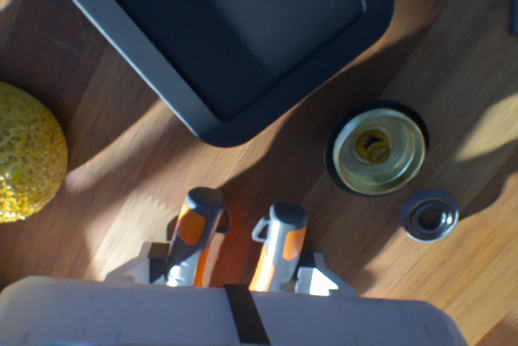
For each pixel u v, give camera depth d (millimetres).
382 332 190
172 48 163
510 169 251
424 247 270
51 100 219
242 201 249
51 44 208
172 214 250
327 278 233
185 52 164
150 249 241
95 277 265
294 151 238
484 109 234
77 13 203
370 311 201
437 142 241
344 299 207
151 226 252
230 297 196
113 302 189
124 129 227
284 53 168
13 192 202
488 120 237
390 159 227
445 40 218
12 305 180
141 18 158
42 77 214
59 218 247
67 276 263
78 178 237
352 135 220
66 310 182
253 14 162
